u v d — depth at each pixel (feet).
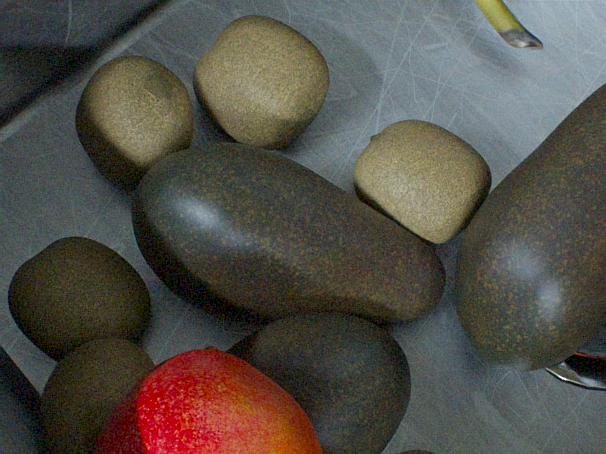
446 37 1.807
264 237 1.504
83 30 1.700
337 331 1.513
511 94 1.791
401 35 1.804
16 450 1.289
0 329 1.674
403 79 1.788
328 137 1.762
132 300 1.583
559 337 1.530
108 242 1.710
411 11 1.814
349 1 1.813
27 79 1.698
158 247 1.541
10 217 1.712
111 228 1.715
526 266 1.509
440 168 1.614
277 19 1.800
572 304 1.511
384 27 1.806
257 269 1.515
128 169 1.629
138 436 1.260
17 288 1.571
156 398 1.278
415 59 1.796
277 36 1.656
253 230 1.500
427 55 1.799
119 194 1.727
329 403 1.457
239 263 1.510
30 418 1.579
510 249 1.519
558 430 1.680
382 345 1.521
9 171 1.727
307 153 1.755
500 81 1.795
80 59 1.754
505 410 1.683
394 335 1.700
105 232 1.714
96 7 1.676
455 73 1.794
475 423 1.677
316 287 1.549
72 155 1.737
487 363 1.697
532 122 1.783
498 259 1.525
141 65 1.616
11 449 1.265
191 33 1.789
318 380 1.462
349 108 1.774
